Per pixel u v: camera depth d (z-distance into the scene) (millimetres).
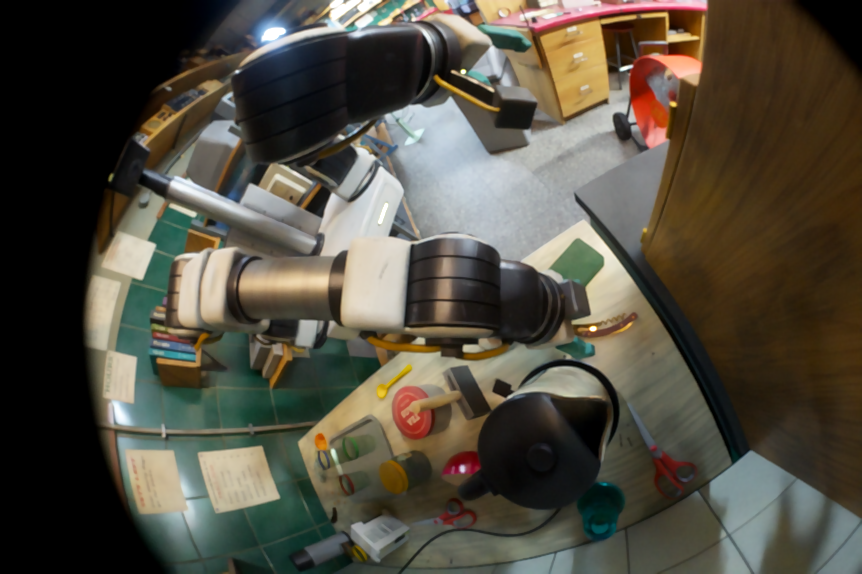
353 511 553
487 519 421
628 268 470
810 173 50
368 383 568
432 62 86
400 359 539
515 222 1466
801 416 131
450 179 1713
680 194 198
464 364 483
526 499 197
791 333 129
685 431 335
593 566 272
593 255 397
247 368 627
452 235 143
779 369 161
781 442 176
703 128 111
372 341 147
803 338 114
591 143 1375
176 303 77
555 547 368
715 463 303
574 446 193
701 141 123
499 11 745
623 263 481
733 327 230
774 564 67
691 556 176
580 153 1391
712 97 81
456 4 1015
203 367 412
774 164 74
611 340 401
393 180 491
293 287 116
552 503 190
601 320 411
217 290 88
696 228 208
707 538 186
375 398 554
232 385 526
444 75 100
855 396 53
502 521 411
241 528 260
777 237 107
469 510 433
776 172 76
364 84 67
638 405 371
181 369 265
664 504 321
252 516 332
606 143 1340
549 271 242
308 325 419
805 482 117
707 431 321
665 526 273
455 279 137
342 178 415
